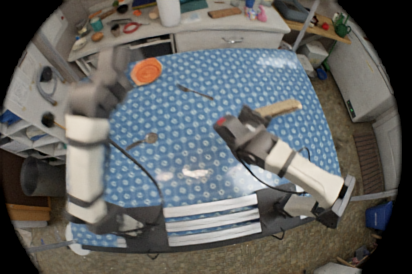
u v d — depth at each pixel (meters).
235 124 0.424
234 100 0.883
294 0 1.038
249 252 1.322
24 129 0.848
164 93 0.899
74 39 0.939
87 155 0.250
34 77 0.628
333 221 0.292
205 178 0.784
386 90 0.925
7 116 0.558
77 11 0.858
